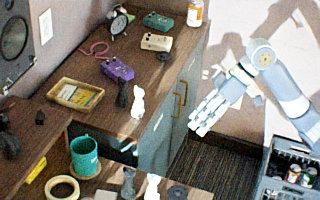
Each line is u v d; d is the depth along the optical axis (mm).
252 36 2051
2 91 978
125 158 1497
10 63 979
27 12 987
